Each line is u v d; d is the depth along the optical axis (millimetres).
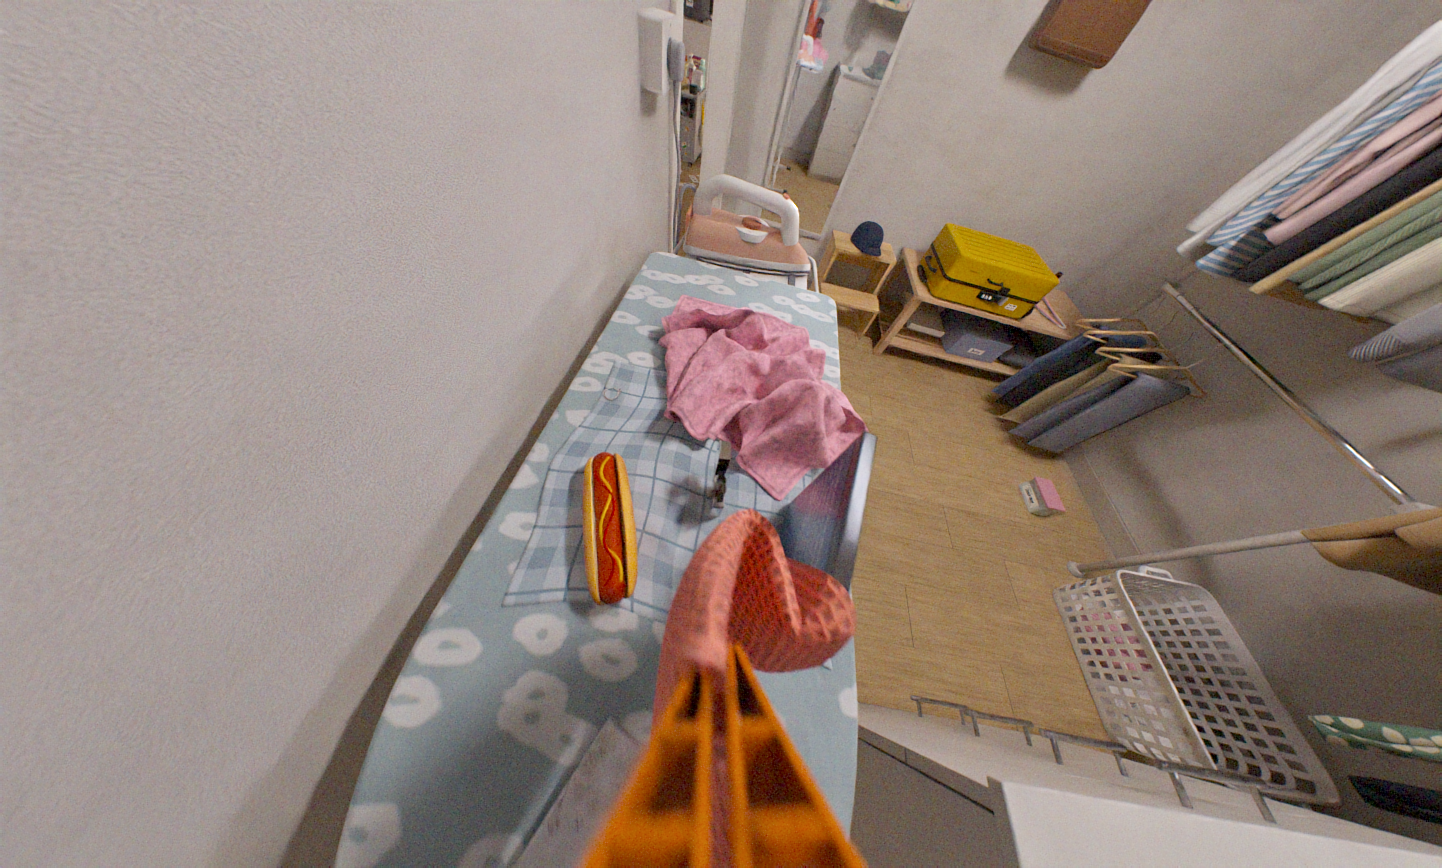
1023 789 323
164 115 131
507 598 284
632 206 617
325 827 279
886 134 1518
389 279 227
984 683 1090
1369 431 976
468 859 207
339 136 184
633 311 520
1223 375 1287
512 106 295
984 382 2021
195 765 186
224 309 158
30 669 130
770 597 186
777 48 1354
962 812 365
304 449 202
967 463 1622
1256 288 914
